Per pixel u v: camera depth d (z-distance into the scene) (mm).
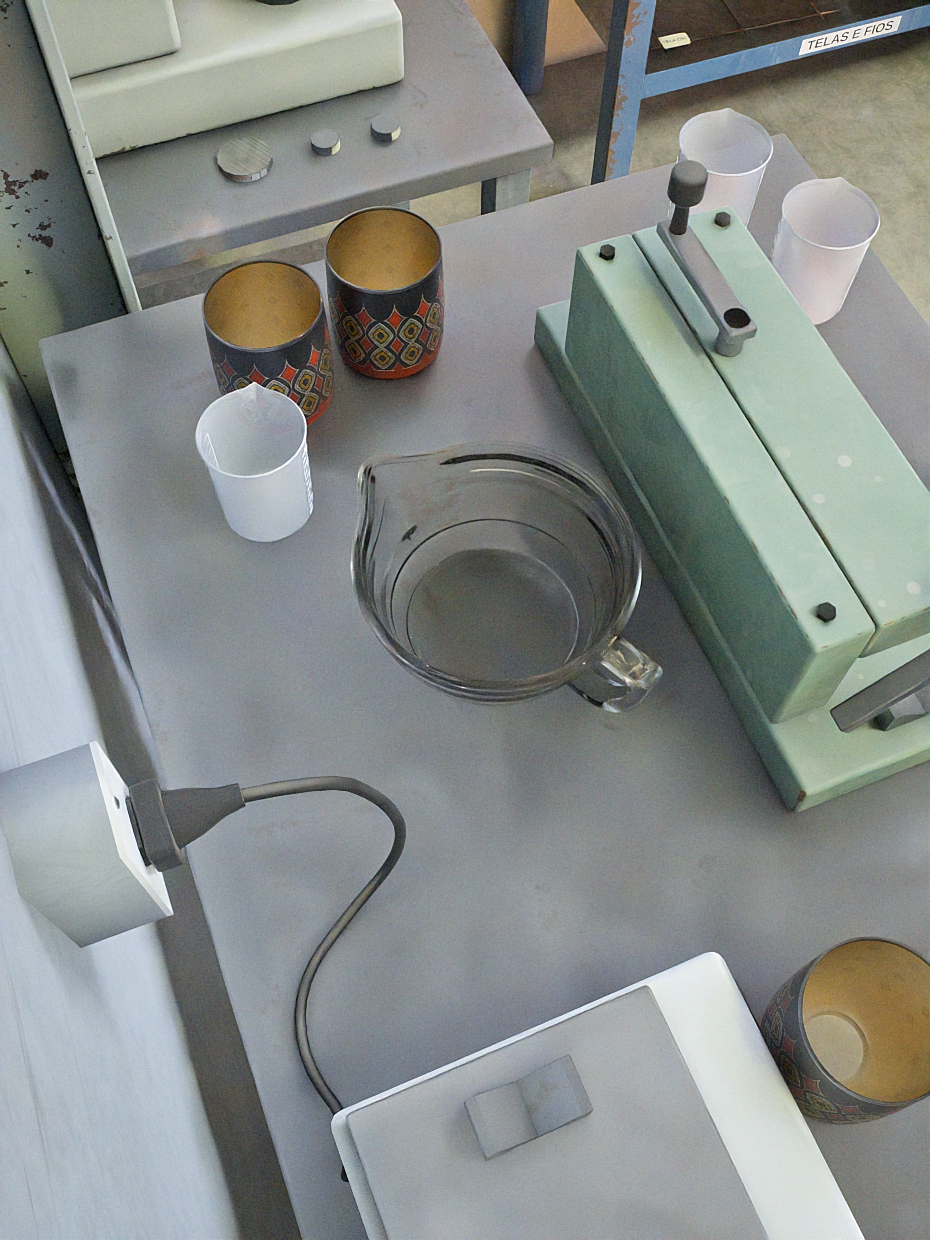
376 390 974
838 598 714
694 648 866
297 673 854
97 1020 552
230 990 751
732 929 771
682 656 863
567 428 958
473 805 809
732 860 793
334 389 974
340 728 835
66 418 958
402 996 750
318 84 1345
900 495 750
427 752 827
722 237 852
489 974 756
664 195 1082
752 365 797
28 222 1026
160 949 822
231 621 873
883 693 723
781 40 2079
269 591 885
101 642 1107
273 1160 1051
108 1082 531
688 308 820
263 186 1308
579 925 772
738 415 778
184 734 831
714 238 852
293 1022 742
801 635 707
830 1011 737
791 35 2086
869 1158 707
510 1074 651
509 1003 748
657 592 888
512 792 814
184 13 1307
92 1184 447
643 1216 618
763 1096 658
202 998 954
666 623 876
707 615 835
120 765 945
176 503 921
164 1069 679
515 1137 623
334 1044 736
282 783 567
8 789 509
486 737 832
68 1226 399
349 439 951
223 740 830
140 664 856
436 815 806
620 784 817
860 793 815
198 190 1304
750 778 820
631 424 855
